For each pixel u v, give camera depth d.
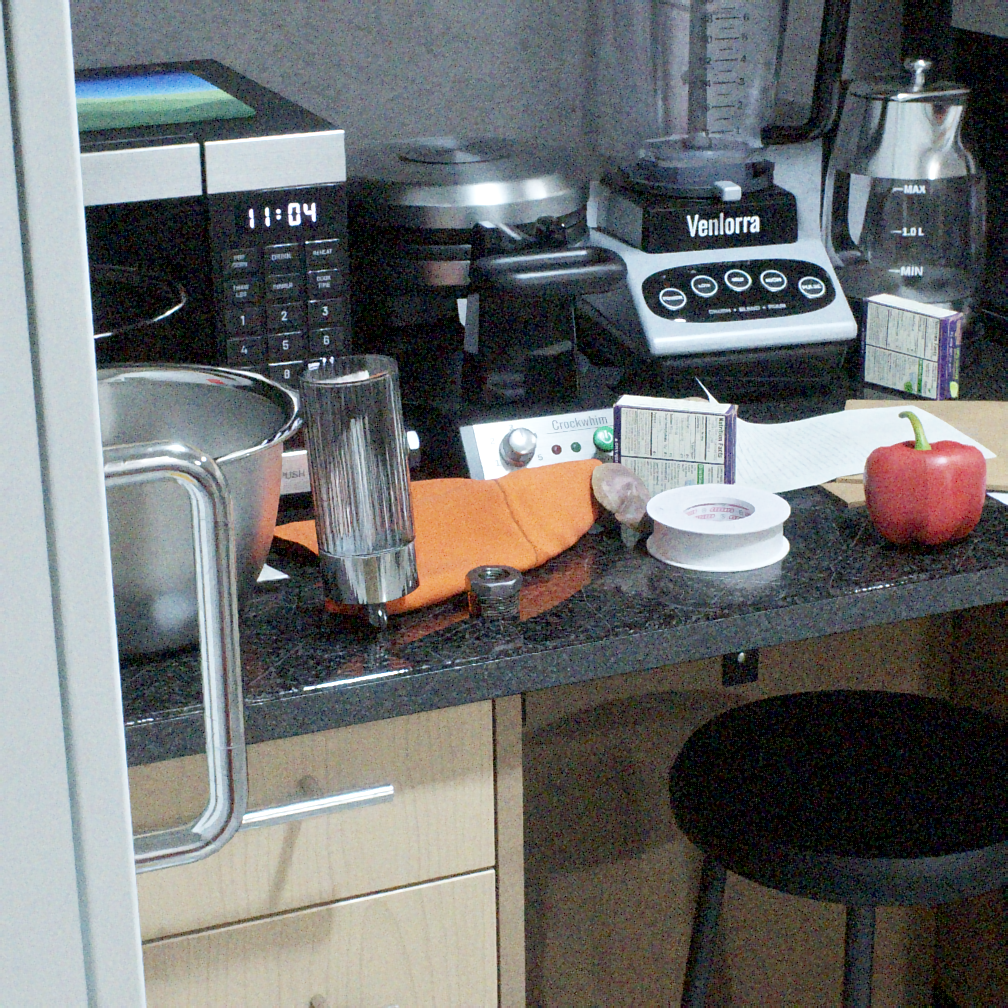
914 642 2.407
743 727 1.999
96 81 1.789
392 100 2.015
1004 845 1.809
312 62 1.977
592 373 1.882
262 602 1.516
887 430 1.803
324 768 1.437
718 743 1.970
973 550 1.584
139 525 1.361
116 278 1.577
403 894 1.488
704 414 1.648
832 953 2.496
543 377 1.746
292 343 1.630
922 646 2.413
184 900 1.427
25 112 0.476
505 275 1.636
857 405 1.880
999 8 1.980
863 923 1.836
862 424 1.819
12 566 0.505
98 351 1.589
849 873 1.789
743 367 1.879
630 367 1.921
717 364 1.871
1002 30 1.982
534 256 1.689
